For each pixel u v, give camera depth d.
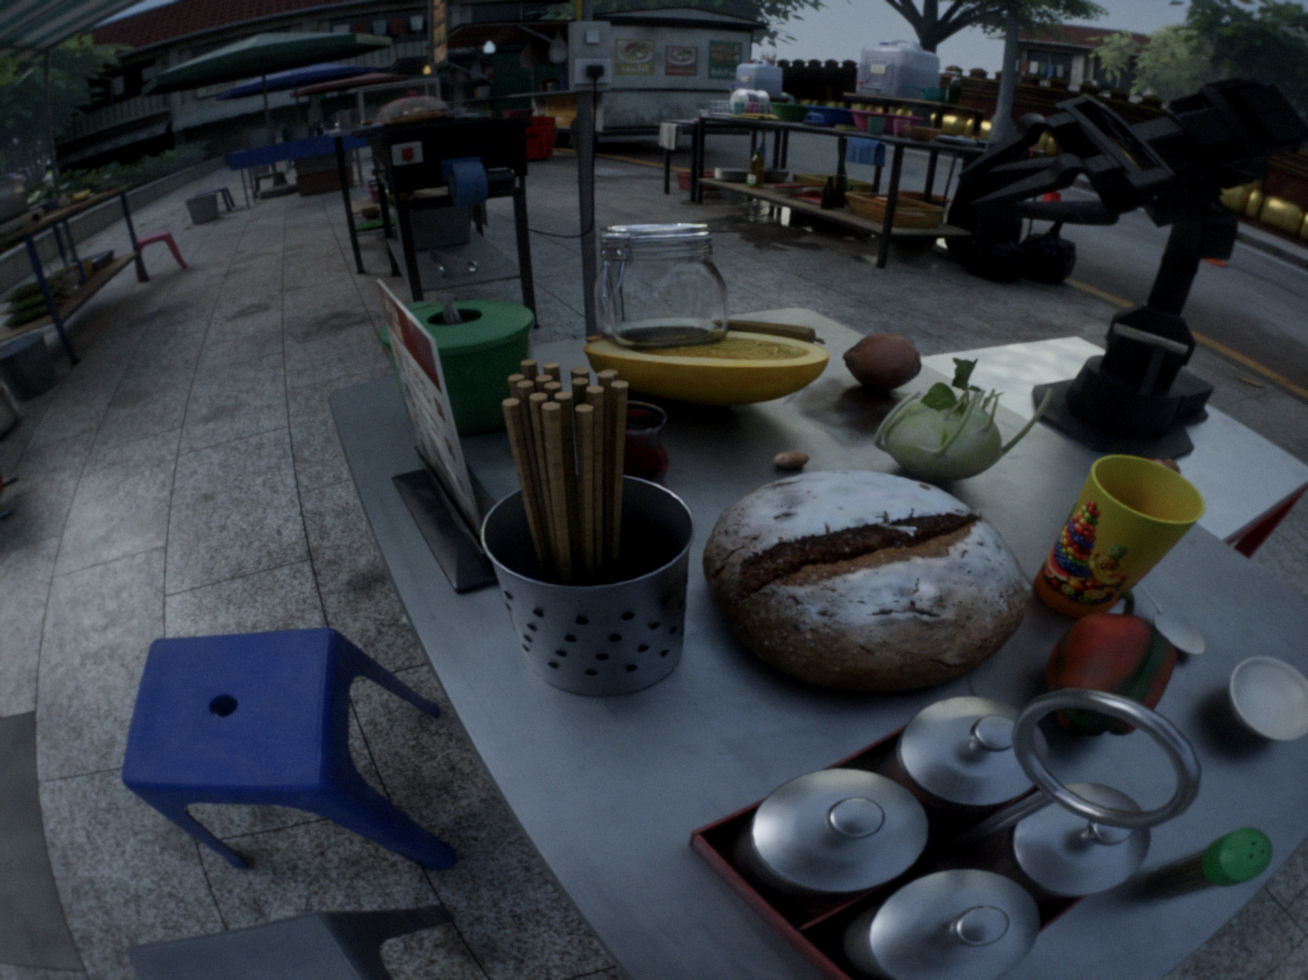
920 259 2.864
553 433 0.241
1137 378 0.670
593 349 0.633
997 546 0.400
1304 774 0.288
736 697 0.381
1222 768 0.308
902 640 0.347
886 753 0.342
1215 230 0.297
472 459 0.579
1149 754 0.327
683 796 0.325
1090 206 0.300
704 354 0.604
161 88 4.080
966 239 2.735
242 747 0.534
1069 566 0.406
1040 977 0.212
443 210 2.115
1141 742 0.336
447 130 1.403
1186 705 0.355
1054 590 0.427
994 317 2.243
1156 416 0.656
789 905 0.265
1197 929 0.213
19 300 1.874
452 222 2.166
